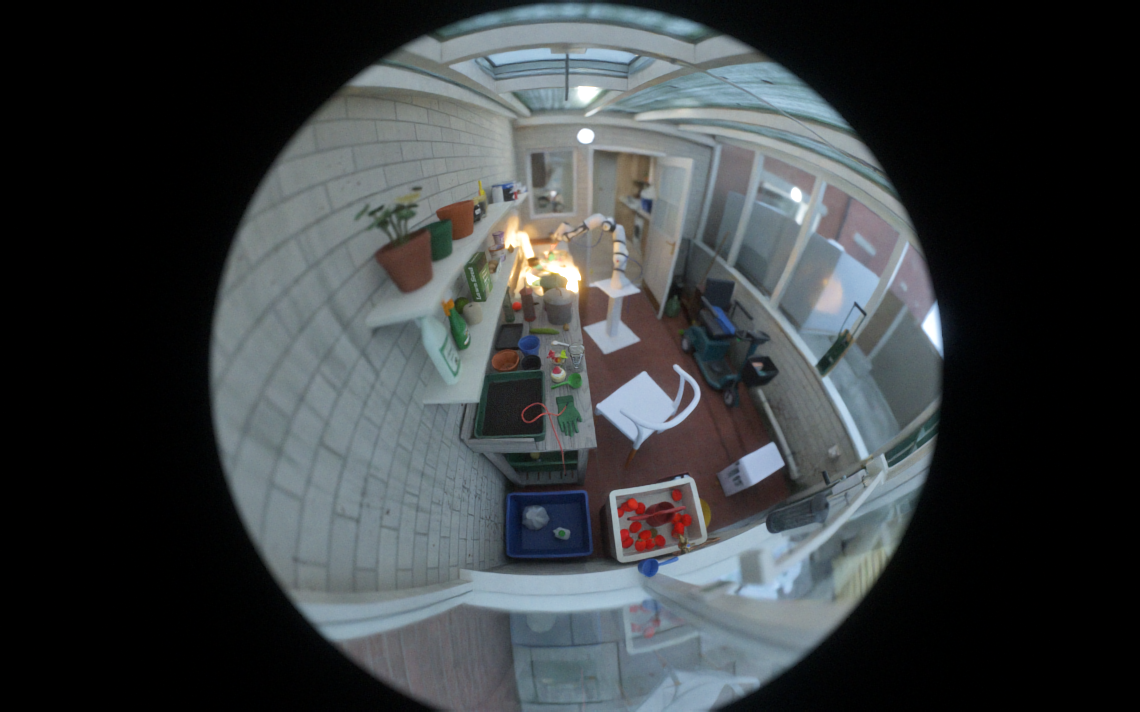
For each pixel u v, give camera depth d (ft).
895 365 4.763
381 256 1.121
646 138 5.957
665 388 7.379
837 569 2.136
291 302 0.596
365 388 1.282
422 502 1.757
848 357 8.121
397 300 1.408
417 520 1.592
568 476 5.237
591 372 7.833
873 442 4.767
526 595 1.871
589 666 2.339
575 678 2.085
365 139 0.696
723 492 5.050
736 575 3.467
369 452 1.228
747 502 4.744
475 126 2.569
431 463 2.087
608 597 1.864
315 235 0.659
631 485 5.415
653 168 10.916
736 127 2.884
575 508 5.055
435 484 2.075
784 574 3.038
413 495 1.649
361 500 1.015
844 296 3.973
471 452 3.213
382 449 1.383
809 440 4.230
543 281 4.957
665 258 8.271
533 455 5.185
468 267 2.730
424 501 1.795
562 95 2.974
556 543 4.484
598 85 1.700
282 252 0.449
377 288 1.389
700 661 2.009
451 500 2.335
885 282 1.634
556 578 2.036
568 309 4.669
